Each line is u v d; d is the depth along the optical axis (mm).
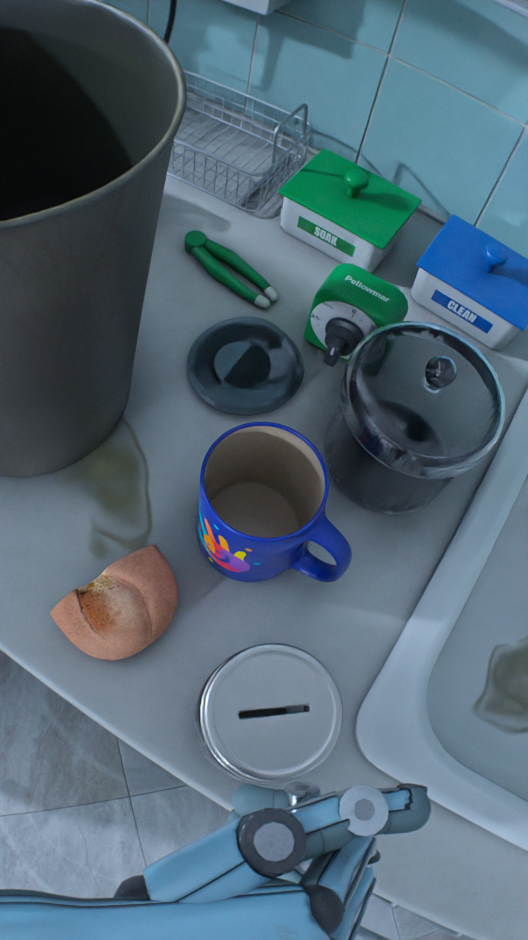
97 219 243
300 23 550
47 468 480
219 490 497
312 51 573
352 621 482
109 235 260
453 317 593
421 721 450
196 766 426
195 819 1179
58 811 1146
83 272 271
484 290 560
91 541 478
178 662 453
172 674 449
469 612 622
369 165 658
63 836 1127
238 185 631
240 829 192
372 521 516
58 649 443
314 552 499
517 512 639
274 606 478
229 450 441
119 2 621
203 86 680
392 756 437
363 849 219
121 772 1196
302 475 456
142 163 235
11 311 272
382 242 564
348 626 480
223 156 647
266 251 610
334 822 202
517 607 638
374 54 542
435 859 419
